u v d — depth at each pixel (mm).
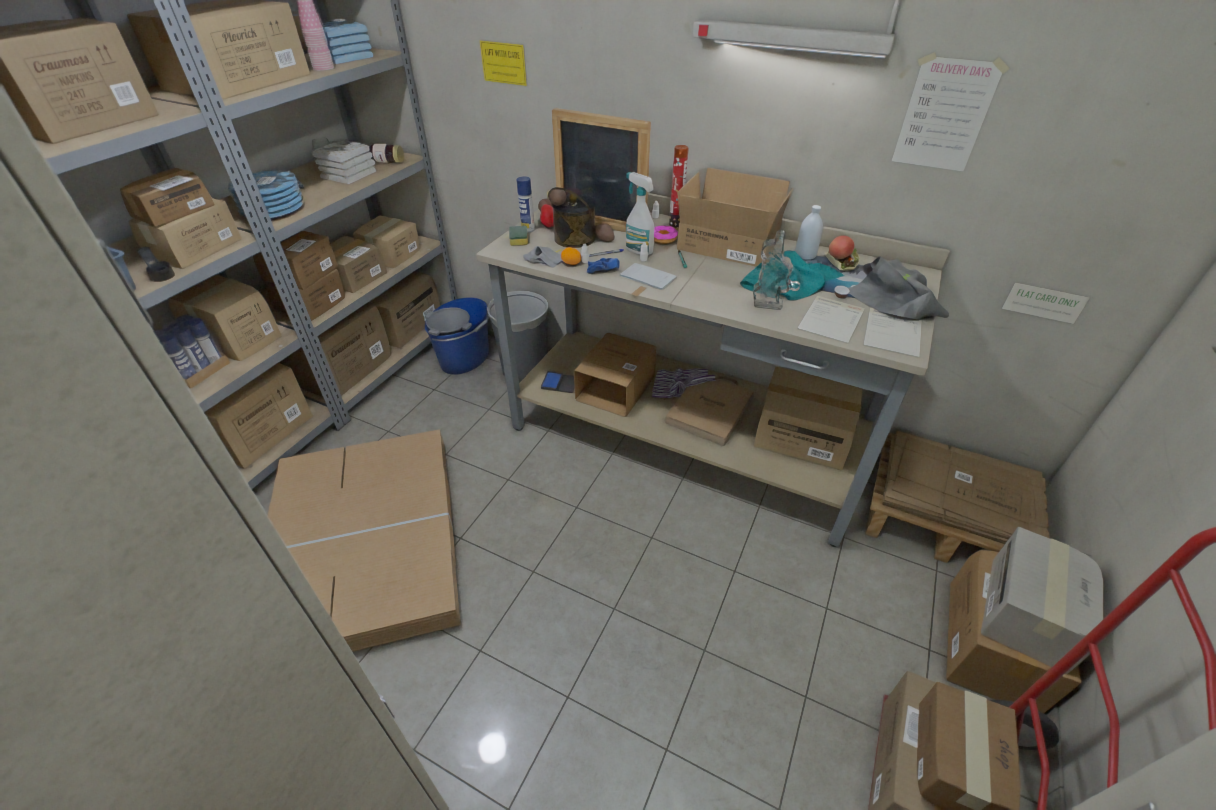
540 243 2166
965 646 1784
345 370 2729
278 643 607
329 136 2738
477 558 2203
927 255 1993
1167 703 1302
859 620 2010
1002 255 1909
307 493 2310
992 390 2191
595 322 2884
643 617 2023
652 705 1807
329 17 2526
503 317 2294
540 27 2143
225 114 1873
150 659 481
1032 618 1587
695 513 2354
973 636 1747
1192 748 663
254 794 641
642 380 2510
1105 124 1607
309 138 2650
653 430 2400
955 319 2098
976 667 1762
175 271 1928
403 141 2749
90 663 438
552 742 1731
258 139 2445
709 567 2169
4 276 330
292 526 2192
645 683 1857
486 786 1648
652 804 1614
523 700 1820
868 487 2449
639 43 2023
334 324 2519
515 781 1657
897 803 1425
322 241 2411
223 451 487
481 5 2193
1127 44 1497
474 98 2442
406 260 2855
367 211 3065
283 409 2491
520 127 2426
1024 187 1774
